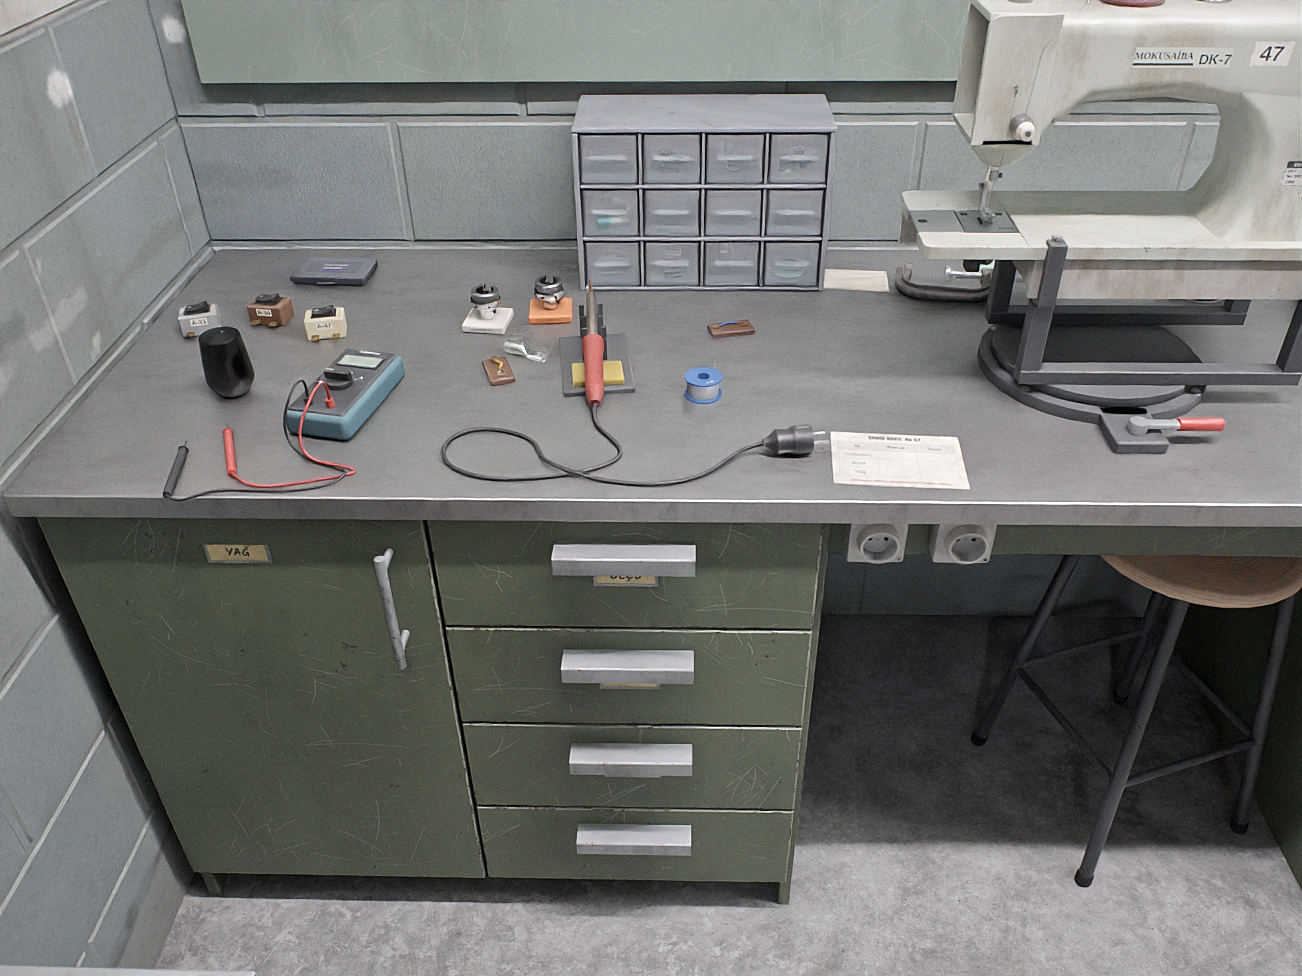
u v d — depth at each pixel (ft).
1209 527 4.083
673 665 4.237
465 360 4.652
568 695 4.474
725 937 5.278
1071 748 6.221
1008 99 3.709
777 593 4.113
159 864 5.206
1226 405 4.292
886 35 4.943
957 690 6.601
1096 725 6.361
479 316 4.907
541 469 3.971
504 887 5.517
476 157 5.404
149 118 5.058
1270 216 3.914
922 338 4.777
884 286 5.210
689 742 4.627
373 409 4.274
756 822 4.940
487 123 5.309
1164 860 5.605
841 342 4.753
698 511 3.829
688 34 4.963
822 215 5.017
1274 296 4.031
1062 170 5.367
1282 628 4.978
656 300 5.113
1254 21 3.558
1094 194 4.347
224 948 5.252
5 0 3.969
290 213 5.605
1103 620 7.097
